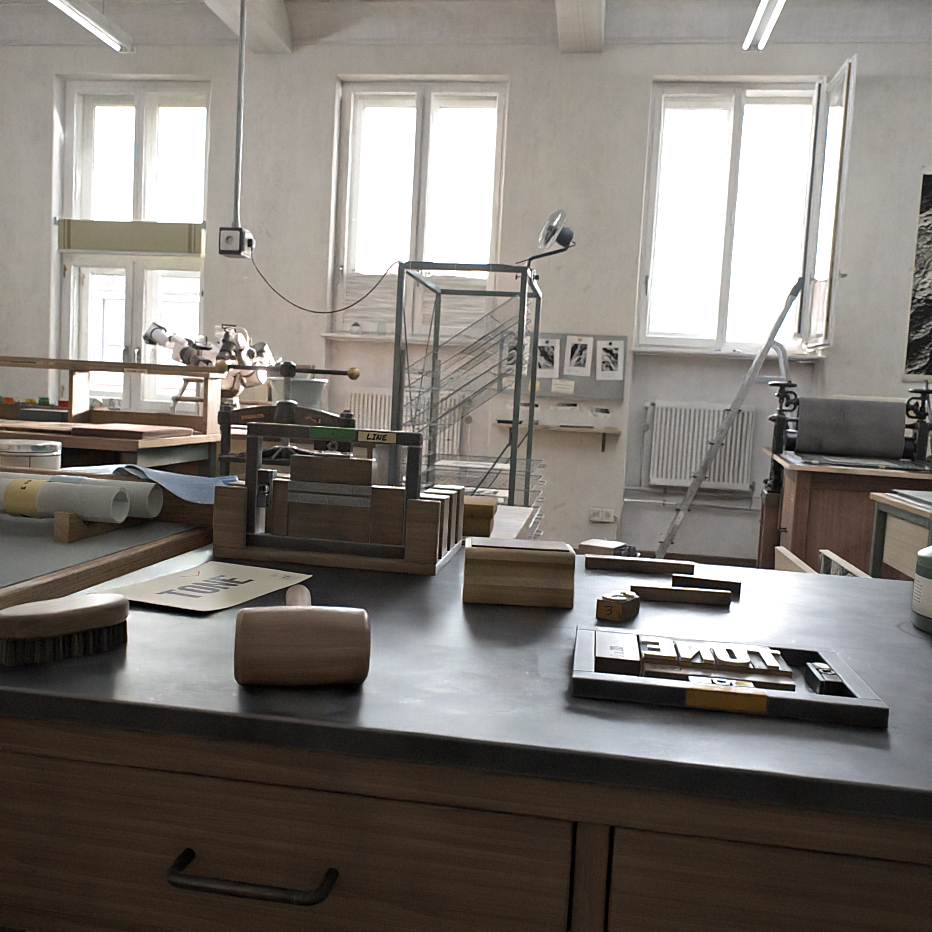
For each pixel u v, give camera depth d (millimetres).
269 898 602
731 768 568
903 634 946
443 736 595
